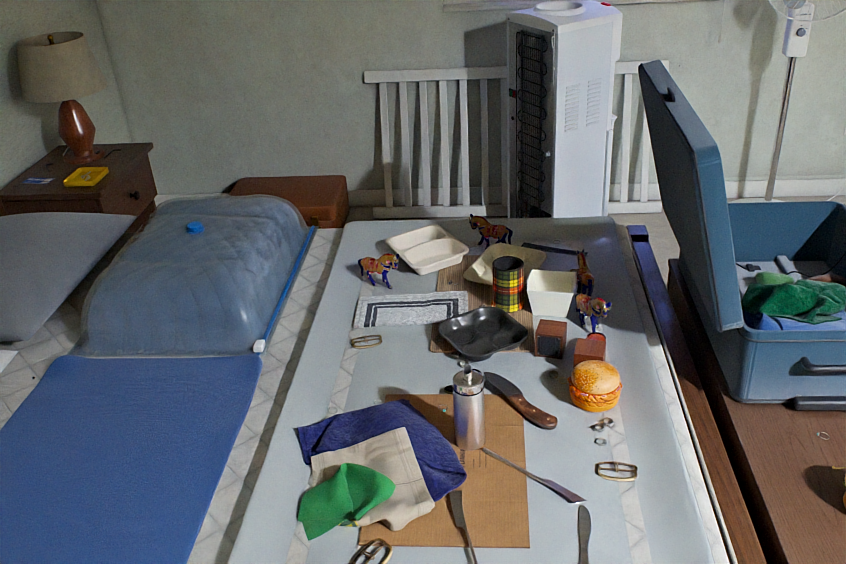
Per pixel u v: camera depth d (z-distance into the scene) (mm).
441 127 3623
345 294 2153
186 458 1618
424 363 1861
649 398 1705
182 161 3877
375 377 1825
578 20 2893
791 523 1466
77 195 2691
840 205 2158
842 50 3401
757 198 3692
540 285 2054
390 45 3524
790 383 1723
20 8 2955
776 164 3411
